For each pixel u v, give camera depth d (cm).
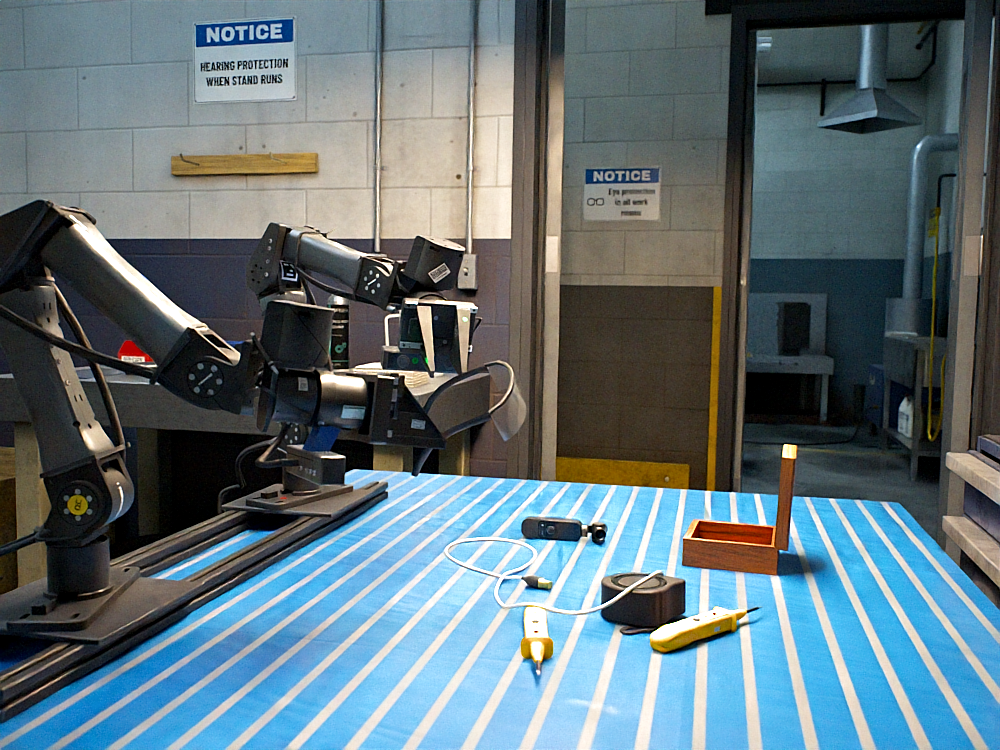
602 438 434.9
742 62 407.0
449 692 85.8
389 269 134.2
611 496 174.5
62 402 95.0
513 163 268.0
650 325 425.8
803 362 853.0
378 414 96.5
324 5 279.5
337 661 92.7
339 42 279.1
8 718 78.6
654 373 426.9
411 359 131.0
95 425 98.7
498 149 269.7
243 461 297.0
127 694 84.2
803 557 134.1
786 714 82.3
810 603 113.3
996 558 129.8
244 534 141.9
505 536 143.3
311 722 79.2
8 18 306.3
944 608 112.3
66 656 85.4
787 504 123.6
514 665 92.4
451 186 273.9
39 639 97.3
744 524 137.1
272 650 95.3
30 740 75.2
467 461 271.4
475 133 271.0
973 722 81.4
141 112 296.9
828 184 912.6
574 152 428.6
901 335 741.1
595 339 432.4
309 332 93.7
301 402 94.7
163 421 226.8
